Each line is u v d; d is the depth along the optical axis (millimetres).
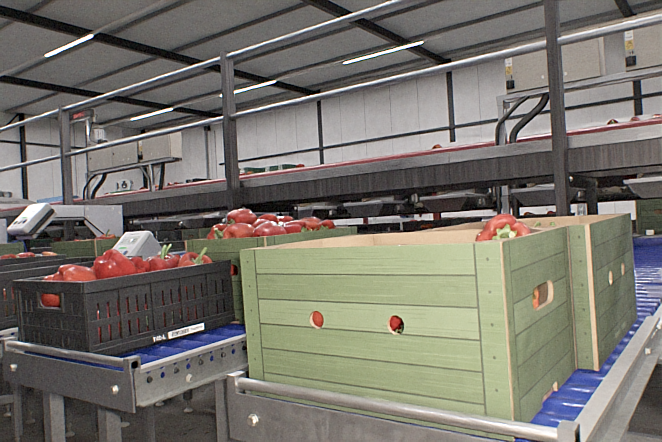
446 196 4399
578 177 2900
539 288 841
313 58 16063
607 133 2648
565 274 832
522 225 825
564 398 739
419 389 682
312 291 771
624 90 14015
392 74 17909
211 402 3705
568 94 14795
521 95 4361
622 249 1058
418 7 12501
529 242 699
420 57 16516
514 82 4371
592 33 2603
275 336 817
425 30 14233
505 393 619
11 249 3807
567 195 2695
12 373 1276
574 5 13078
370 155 18465
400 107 17765
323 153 19600
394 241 1025
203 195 4336
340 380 752
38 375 1204
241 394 839
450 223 4051
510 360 623
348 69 17367
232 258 1432
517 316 649
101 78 16644
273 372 823
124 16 12321
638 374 990
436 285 661
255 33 13802
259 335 836
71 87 17336
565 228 845
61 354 1148
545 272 749
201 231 6124
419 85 17355
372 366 720
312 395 762
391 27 13888
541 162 2833
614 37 14120
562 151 2675
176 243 5742
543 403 737
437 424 670
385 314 704
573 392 773
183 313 1306
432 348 668
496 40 15216
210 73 17008
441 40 15079
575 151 2736
